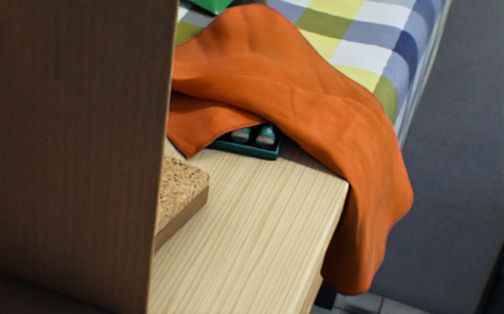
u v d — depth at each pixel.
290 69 0.798
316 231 0.658
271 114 0.723
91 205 0.518
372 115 0.774
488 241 1.730
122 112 0.474
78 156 0.501
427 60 1.079
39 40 0.467
